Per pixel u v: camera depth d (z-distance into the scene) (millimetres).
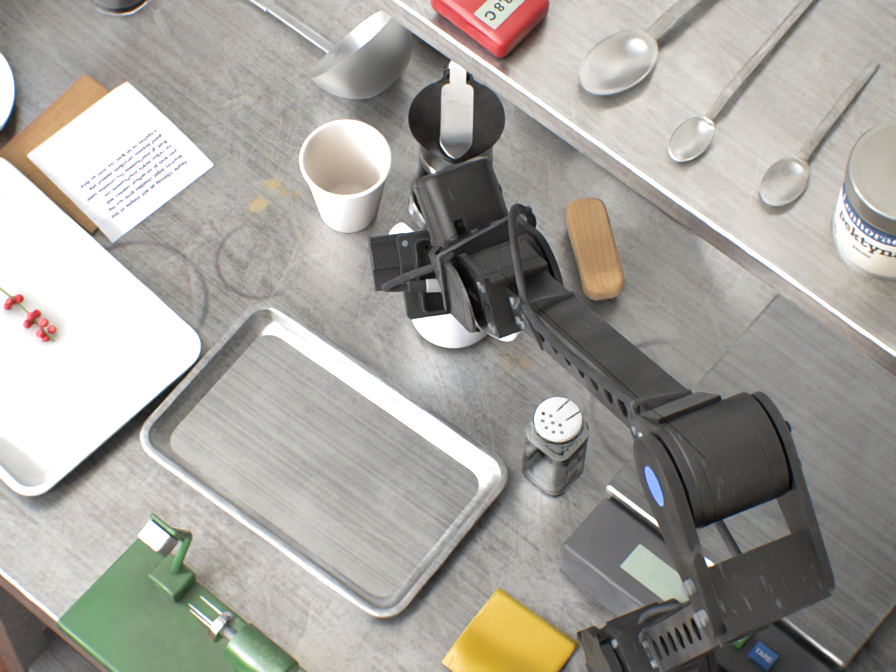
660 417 1493
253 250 2181
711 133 1590
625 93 1610
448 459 2087
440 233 1897
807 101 1608
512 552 2052
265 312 2135
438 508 2066
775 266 1552
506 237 1887
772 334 2063
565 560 1998
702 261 2179
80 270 2168
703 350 2139
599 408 2113
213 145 2231
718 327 2149
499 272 1801
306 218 2197
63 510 2067
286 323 2134
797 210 1571
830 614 1949
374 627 2021
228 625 1897
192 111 2247
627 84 1604
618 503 2007
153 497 2073
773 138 1595
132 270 2172
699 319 2153
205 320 2149
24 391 2114
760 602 1486
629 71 1615
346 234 2189
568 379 2125
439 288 1987
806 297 1548
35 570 2042
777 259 1555
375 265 2024
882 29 1634
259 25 2290
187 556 2049
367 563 2044
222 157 2225
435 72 2268
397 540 2053
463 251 1881
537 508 2070
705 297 2163
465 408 2112
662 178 1581
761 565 1492
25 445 2091
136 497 2073
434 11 1639
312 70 2268
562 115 1602
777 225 1566
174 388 2119
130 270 2172
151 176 2210
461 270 1857
